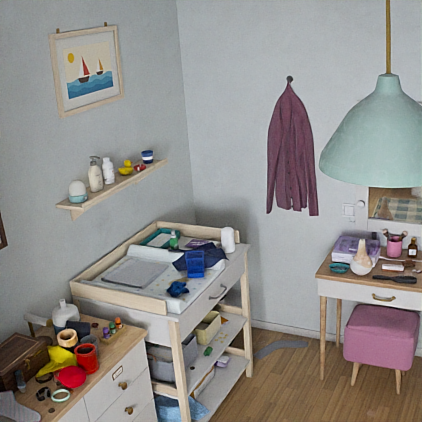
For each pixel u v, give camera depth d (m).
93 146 2.763
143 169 2.941
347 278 2.947
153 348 2.838
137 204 3.169
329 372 3.376
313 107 3.179
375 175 1.103
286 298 3.729
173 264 2.866
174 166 3.497
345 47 2.974
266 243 3.644
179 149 3.531
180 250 3.030
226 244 2.982
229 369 3.269
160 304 2.440
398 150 1.099
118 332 2.385
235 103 3.386
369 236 3.309
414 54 2.823
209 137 3.549
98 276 2.801
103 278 2.747
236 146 3.488
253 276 3.782
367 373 3.329
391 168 1.095
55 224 2.568
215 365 3.287
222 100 3.416
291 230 3.529
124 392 2.336
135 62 3.006
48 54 2.403
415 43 2.800
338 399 3.134
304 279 3.615
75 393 2.042
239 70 3.296
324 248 3.471
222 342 3.021
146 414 2.517
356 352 3.081
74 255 2.712
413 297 2.826
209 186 3.680
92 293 2.609
